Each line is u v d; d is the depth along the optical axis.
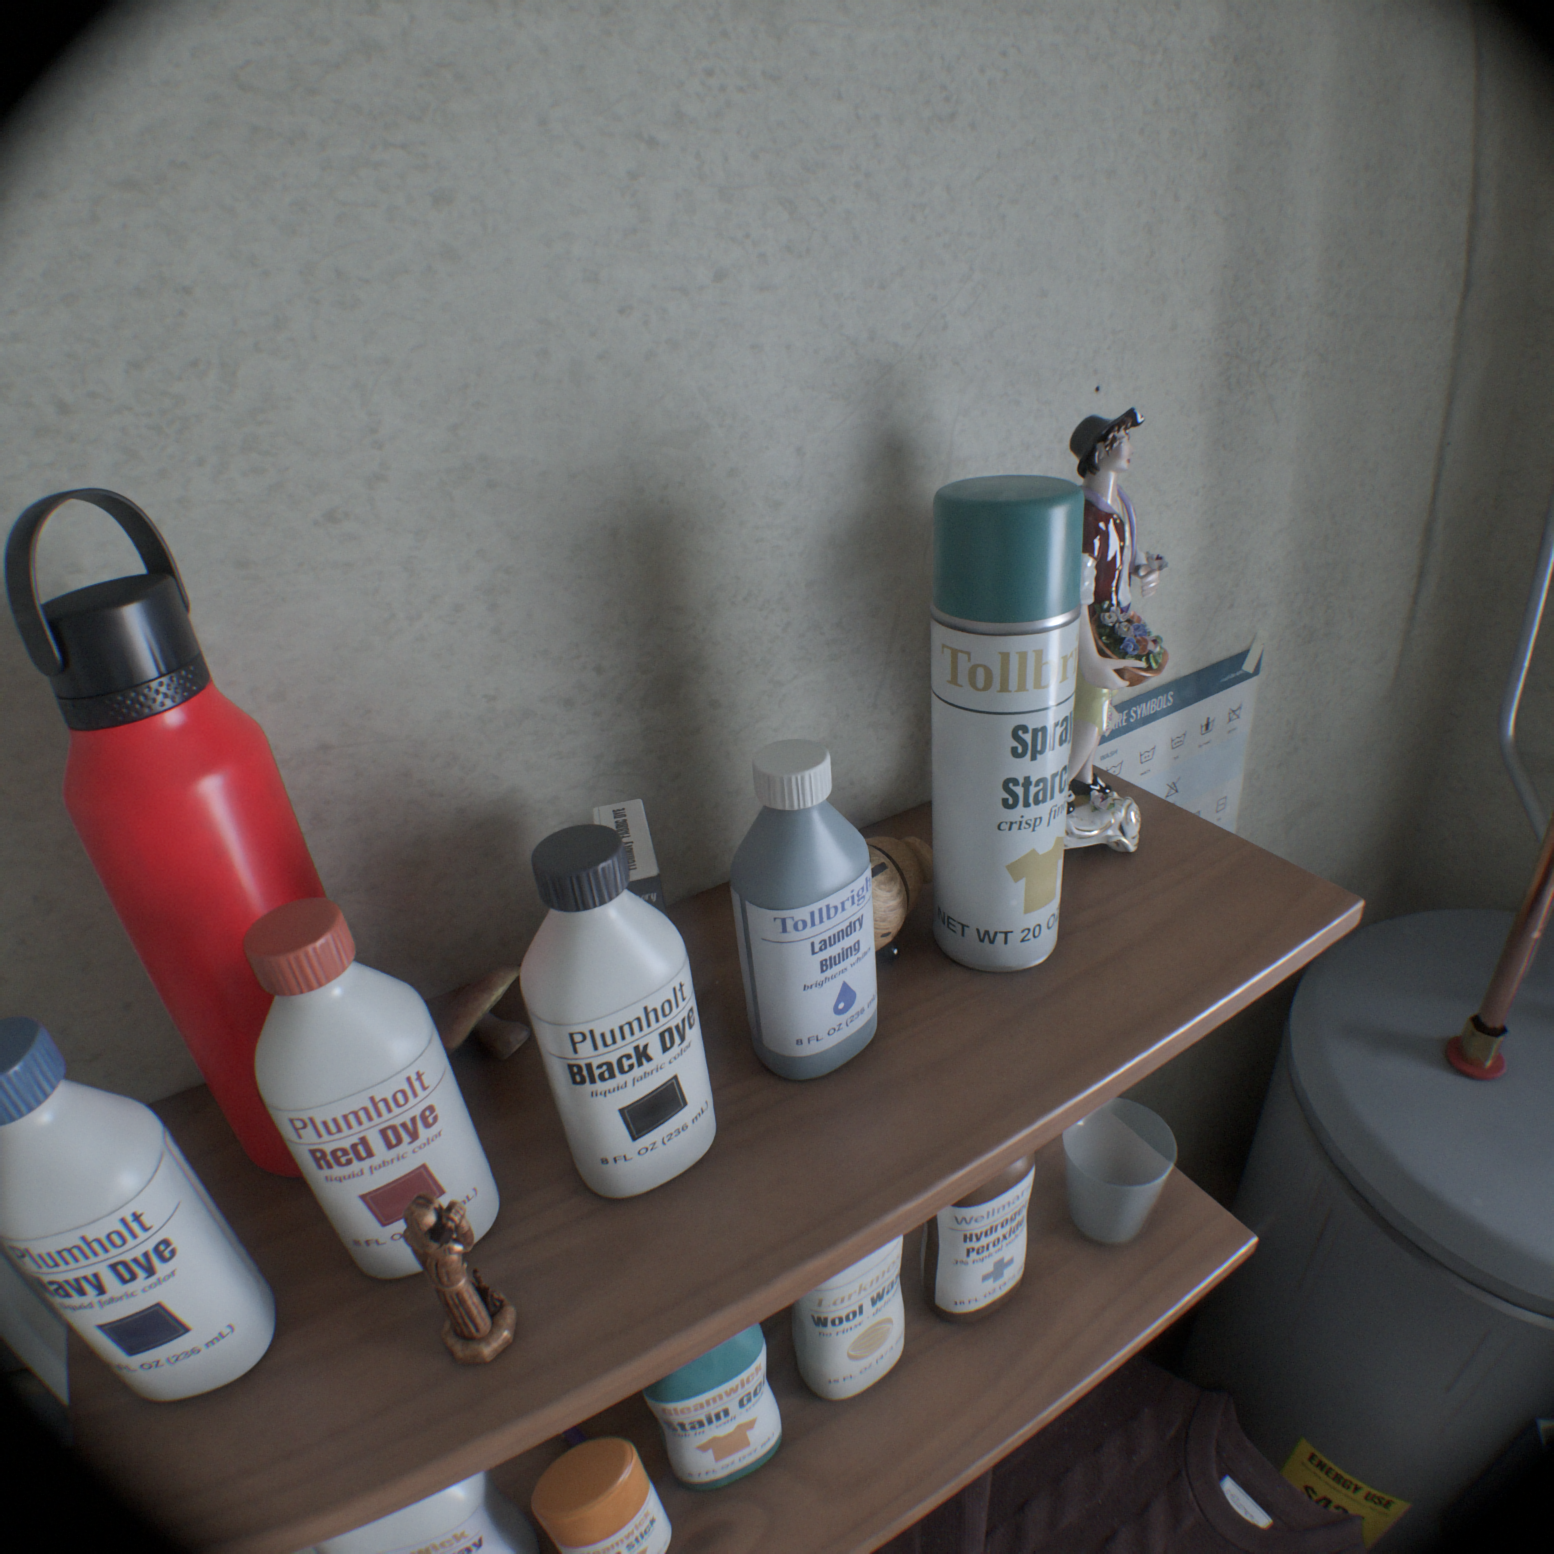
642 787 0.485
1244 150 0.547
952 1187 0.346
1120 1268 0.604
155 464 0.318
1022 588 0.356
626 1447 0.414
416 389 0.359
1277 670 0.786
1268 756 0.831
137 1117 0.253
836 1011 0.381
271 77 0.289
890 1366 0.551
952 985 0.441
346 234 0.324
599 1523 0.396
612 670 0.451
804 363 0.445
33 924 0.347
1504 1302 0.575
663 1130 0.336
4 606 0.305
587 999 0.298
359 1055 0.275
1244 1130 1.178
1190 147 0.523
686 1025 0.329
